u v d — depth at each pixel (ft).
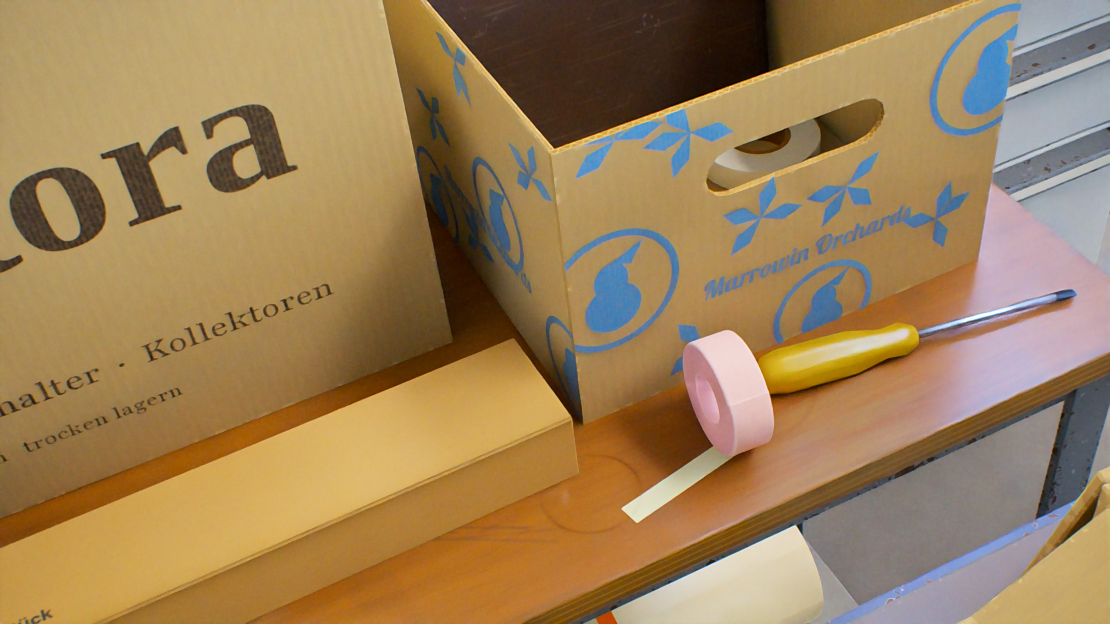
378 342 2.773
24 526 2.600
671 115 2.270
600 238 2.374
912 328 2.716
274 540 2.318
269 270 2.537
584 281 2.425
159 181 2.316
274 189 2.431
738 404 2.431
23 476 2.576
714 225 2.487
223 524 2.352
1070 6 4.471
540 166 2.286
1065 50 4.500
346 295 2.658
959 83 2.548
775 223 2.559
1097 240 5.544
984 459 5.611
